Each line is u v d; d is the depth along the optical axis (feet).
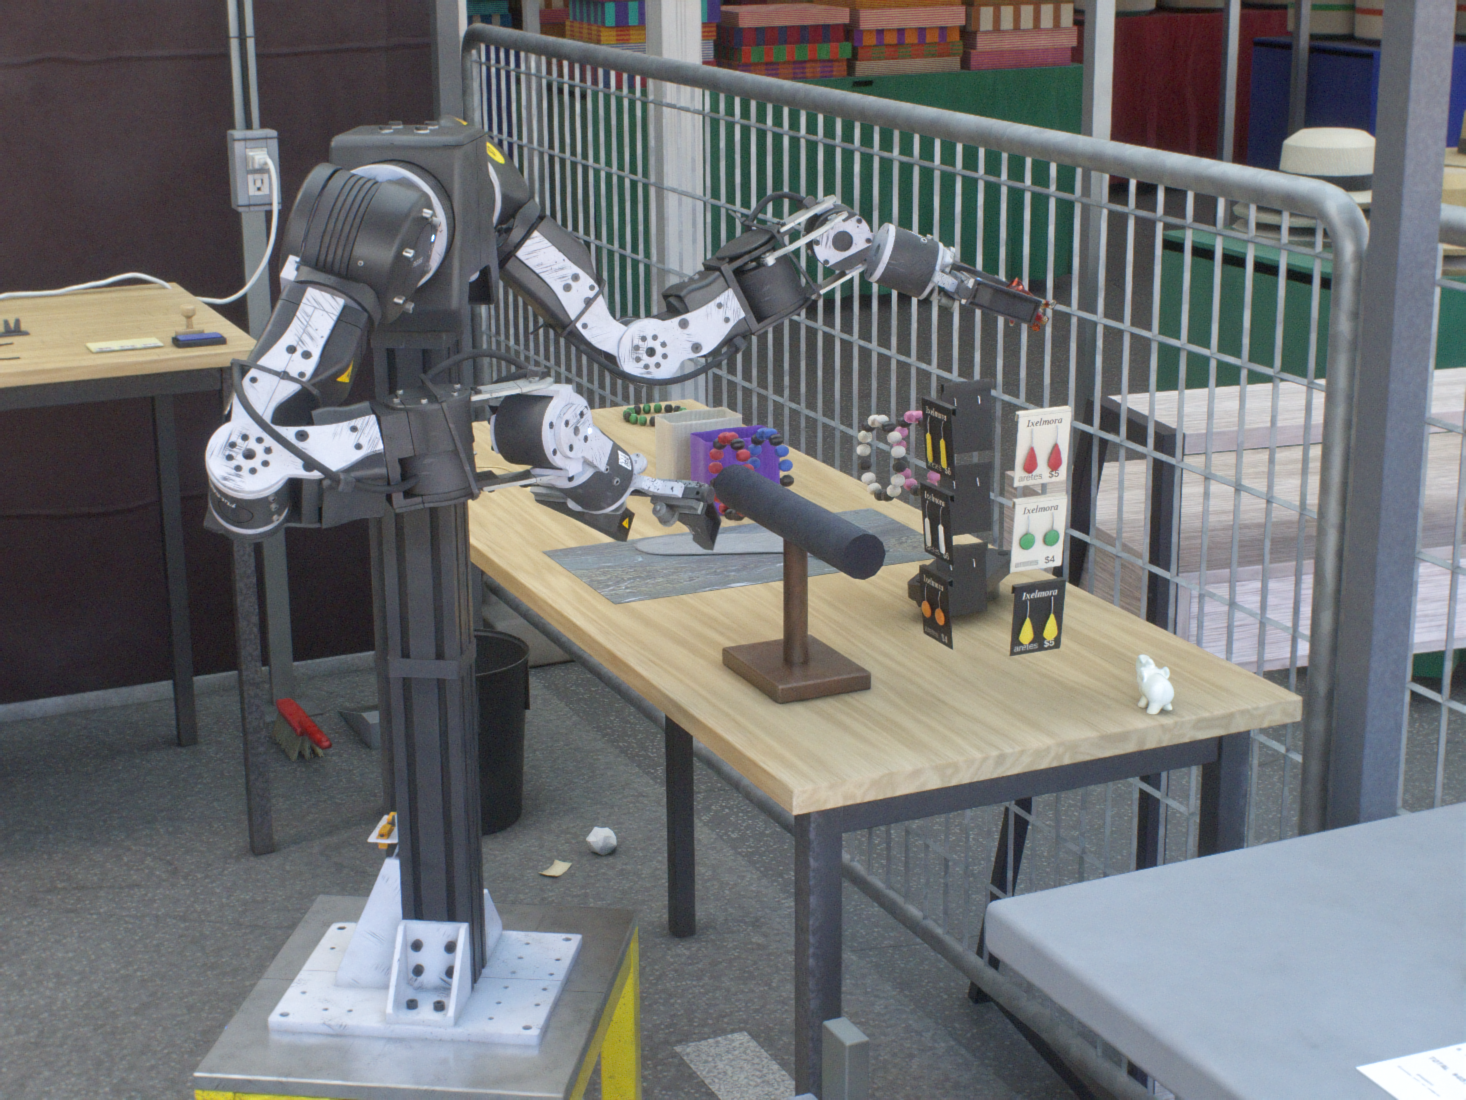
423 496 5.757
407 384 6.550
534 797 12.682
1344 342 7.035
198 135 13.505
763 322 7.237
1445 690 6.875
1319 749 7.386
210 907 11.395
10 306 12.319
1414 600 6.959
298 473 5.583
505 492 9.077
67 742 13.518
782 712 6.752
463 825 6.895
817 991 6.511
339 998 7.017
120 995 10.527
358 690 14.315
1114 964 5.220
